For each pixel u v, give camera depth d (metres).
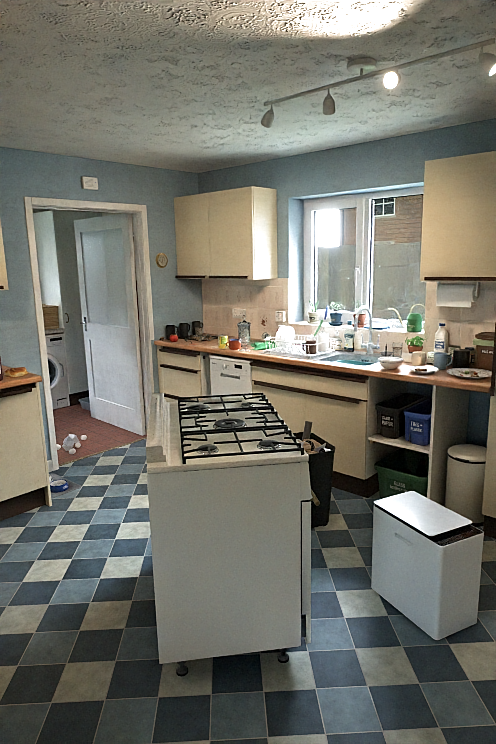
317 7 1.738
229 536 1.980
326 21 1.843
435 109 2.989
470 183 3.064
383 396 3.613
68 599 2.616
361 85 2.540
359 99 2.766
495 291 3.357
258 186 4.503
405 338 3.824
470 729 1.850
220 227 4.457
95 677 2.120
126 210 4.450
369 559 2.902
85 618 2.474
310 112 2.992
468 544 2.241
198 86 2.500
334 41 2.015
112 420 5.377
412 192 3.820
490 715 1.904
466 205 3.099
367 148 3.783
